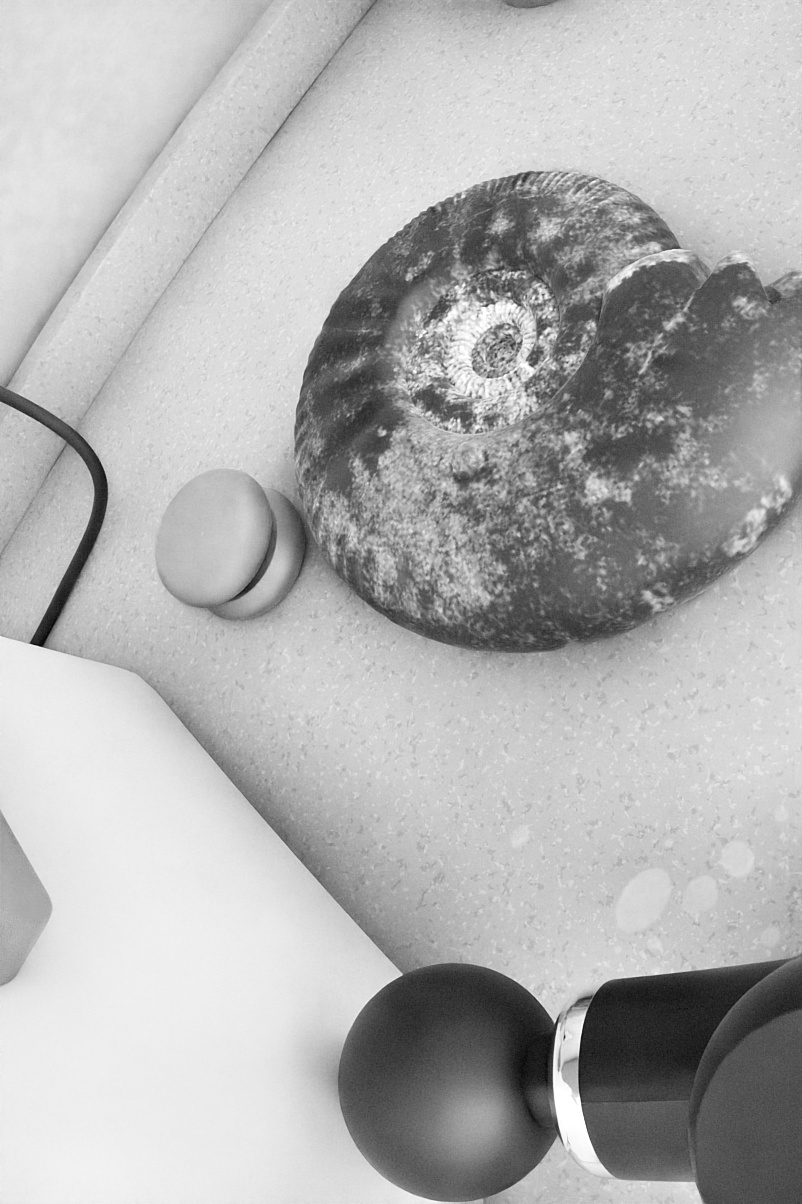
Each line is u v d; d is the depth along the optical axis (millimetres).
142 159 408
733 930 223
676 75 308
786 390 211
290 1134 164
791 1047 91
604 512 224
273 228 398
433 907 268
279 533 320
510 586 237
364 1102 154
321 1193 161
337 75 411
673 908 233
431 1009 160
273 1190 151
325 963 231
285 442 354
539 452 235
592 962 239
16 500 429
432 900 269
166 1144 140
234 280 401
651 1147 128
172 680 350
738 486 213
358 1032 165
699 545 218
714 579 224
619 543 223
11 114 352
